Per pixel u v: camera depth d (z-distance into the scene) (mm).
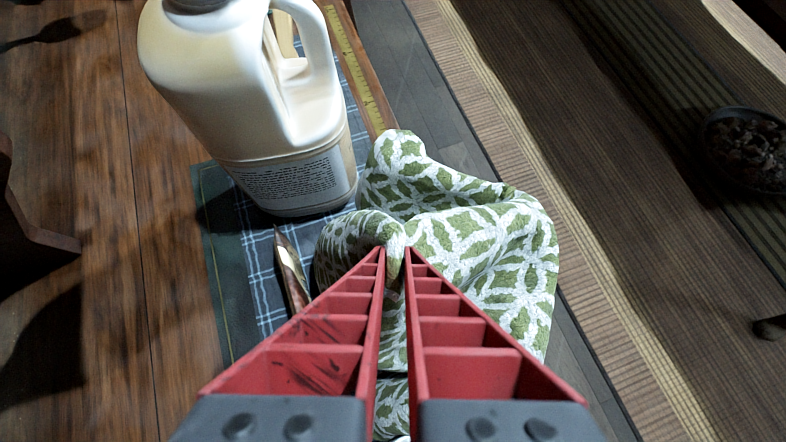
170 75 192
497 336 75
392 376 265
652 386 1154
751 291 1279
